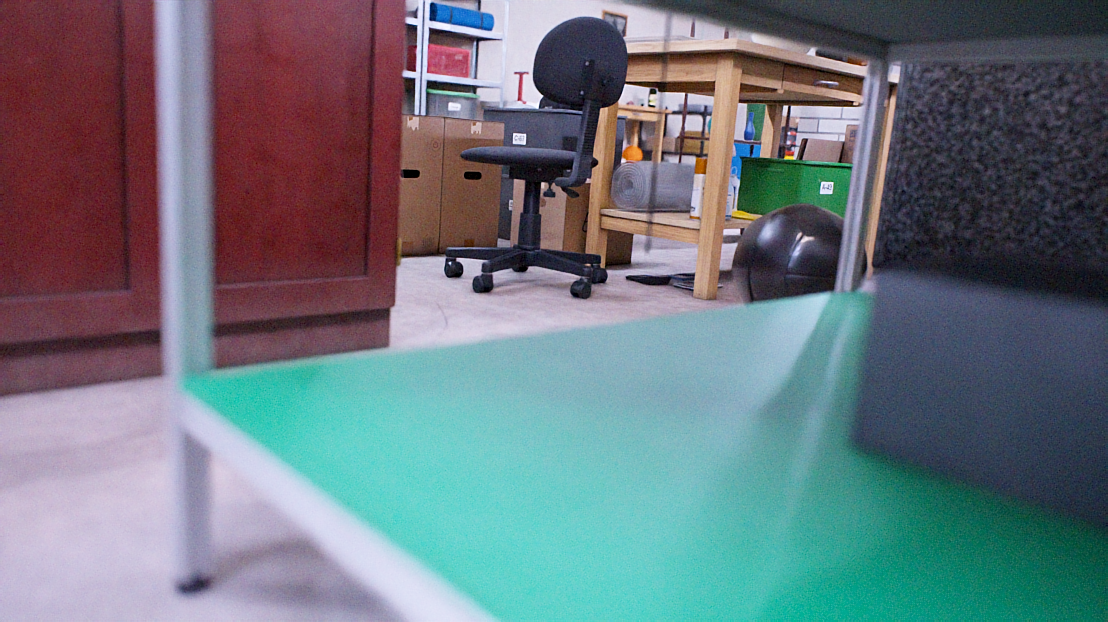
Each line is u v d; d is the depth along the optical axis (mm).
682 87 3034
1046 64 1968
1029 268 779
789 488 621
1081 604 482
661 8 1110
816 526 560
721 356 1009
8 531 934
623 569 486
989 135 2065
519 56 7410
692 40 2706
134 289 1437
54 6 1287
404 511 540
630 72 2858
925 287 662
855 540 544
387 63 1676
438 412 735
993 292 625
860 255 1594
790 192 3166
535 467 627
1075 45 1292
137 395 1410
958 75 2100
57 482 1064
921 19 1237
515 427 711
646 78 2809
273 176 1571
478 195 3366
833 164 3238
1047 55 1316
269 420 687
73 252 1370
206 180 762
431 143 3167
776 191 3210
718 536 536
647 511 565
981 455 640
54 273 1357
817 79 2888
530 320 2208
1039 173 1999
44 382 1389
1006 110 2034
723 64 2564
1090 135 1921
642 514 560
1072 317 587
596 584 467
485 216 3410
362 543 534
